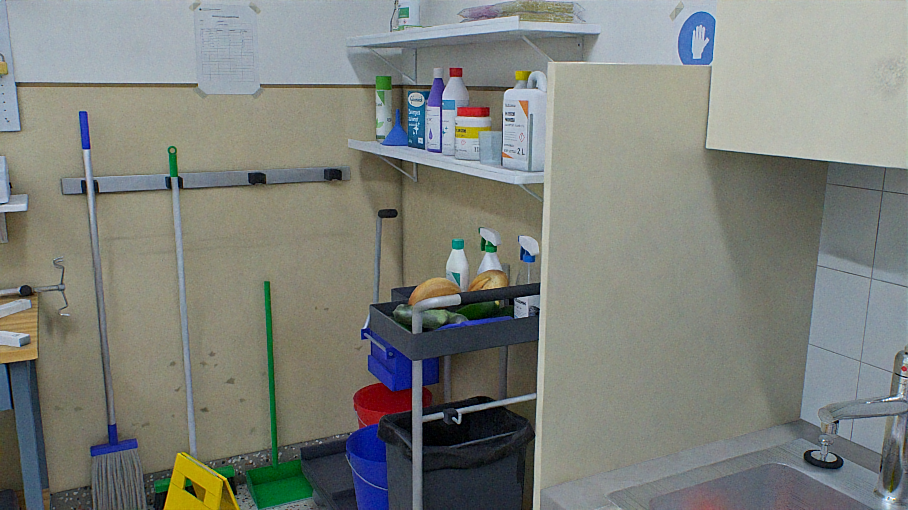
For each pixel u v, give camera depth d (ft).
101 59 8.279
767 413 4.760
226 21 8.774
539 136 6.410
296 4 9.095
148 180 8.694
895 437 3.858
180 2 8.524
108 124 8.432
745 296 4.467
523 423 7.081
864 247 4.418
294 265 9.702
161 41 8.511
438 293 6.850
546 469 4.036
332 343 10.146
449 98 7.687
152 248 8.891
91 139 8.385
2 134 8.000
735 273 4.392
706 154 4.116
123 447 8.943
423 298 6.827
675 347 4.290
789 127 3.613
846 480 4.141
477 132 7.318
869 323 4.434
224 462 9.760
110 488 8.894
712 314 4.372
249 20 8.885
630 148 3.876
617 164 3.859
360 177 9.873
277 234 9.526
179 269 8.866
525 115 6.390
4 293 7.880
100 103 8.357
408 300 7.150
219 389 9.574
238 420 9.765
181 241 8.823
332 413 10.344
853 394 4.566
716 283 4.339
